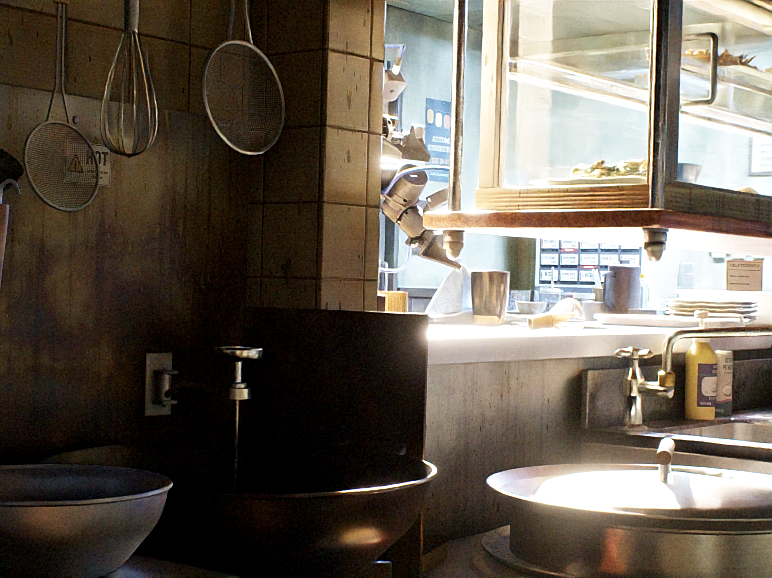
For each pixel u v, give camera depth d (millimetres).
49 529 995
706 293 3163
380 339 1721
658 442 2297
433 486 2033
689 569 1647
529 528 1771
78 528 1004
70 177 1637
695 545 1647
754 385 2838
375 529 1363
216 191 1826
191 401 1800
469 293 2716
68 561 1018
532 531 1764
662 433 2283
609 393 2368
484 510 2139
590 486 1805
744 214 2039
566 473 2053
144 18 1733
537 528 1754
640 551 1658
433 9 6818
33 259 1599
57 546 1004
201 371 1812
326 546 1332
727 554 1650
